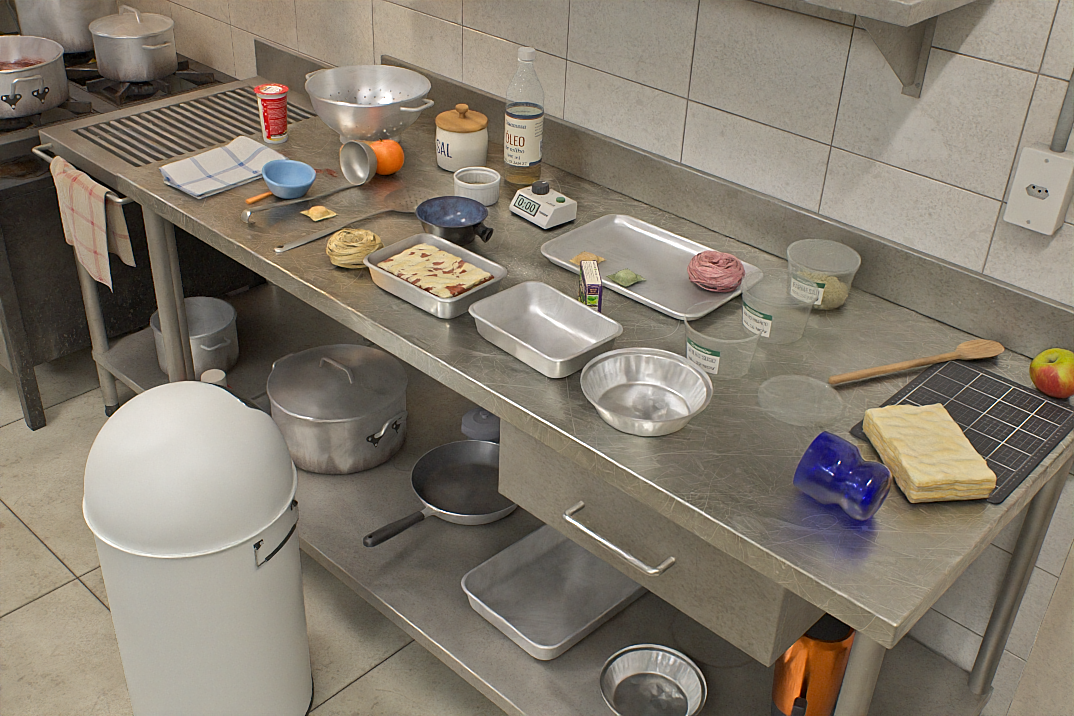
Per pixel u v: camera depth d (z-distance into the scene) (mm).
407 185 2235
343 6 2666
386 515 2375
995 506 1453
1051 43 1597
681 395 1637
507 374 1671
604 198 2219
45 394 3106
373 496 2426
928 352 1771
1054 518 1866
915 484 1429
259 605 1949
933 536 1399
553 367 1638
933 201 1809
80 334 2993
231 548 1848
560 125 2287
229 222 2064
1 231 2681
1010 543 1942
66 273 2893
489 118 2425
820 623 1838
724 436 1560
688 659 2010
